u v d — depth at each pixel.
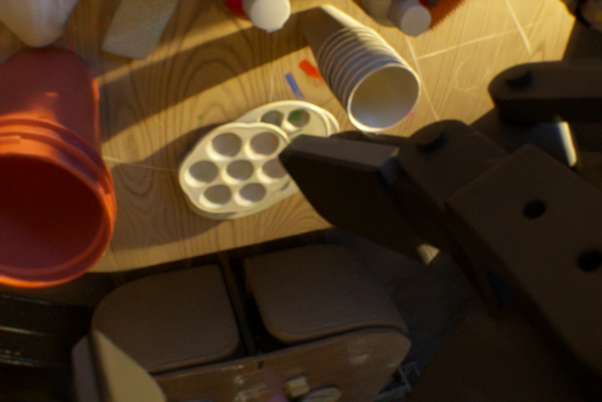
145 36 0.446
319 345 1.202
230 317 1.229
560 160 0.068
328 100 0.617
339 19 0.464
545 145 0.066
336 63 0.430
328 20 0.469
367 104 0.467
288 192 0.696
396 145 0.084
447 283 3.056
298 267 1.376
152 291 1.265
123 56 0.470
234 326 1.209
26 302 1.781
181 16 0.461
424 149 0.066
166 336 1.158
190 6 0.456
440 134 0.065
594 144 2.457
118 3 0.414
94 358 0.078
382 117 0.456
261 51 0.529
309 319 1.242
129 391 0.079
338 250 1.479
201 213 0.668
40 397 1.814
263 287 1.311
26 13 0.334
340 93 0.425
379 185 0.074
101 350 0.085
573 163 0.070
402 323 1.400
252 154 0.612
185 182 0.602
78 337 1.834
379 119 0.455
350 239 2.255
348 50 0.423
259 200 0.676
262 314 1.269
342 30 0.441
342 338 1.224
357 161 0.079
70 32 0.422
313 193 0.104
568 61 0.062
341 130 0.665
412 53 0.597
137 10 0.420
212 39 0.496
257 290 1.309
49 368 1.638
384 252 2.453
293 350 1.184
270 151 0.618
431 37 0.587
